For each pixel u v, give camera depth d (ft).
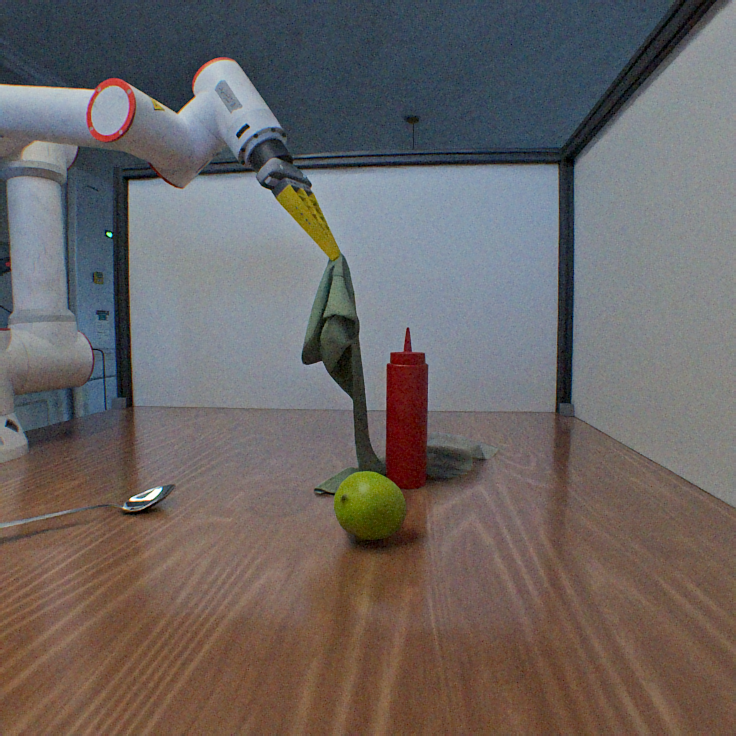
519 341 3.899
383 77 10.419
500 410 3.950
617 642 0.987
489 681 0.886
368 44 9.121
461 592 1.216
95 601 1.140
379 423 3.484
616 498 1.880
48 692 0.821
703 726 0.741
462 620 1.092
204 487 2.044
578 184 3.580
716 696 0.806
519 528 1.615
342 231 3.966
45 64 9.295
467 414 3.837
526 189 3.811
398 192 3.904
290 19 8.282
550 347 3.879
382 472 2.128
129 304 4.169
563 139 13.797
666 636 0.996
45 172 2.692
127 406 4.147
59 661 0.910
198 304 4.120
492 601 1.170
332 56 9.546
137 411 3.944
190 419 3.611
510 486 2.060
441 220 3.889
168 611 1.113
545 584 1.244
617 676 0.881
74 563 1.330
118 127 1.853
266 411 3.989
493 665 0.932
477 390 3.956
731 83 1.703
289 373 4.088
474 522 1.675
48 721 0.753
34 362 2.569
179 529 1.599
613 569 1.310
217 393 4.158
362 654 0.973
